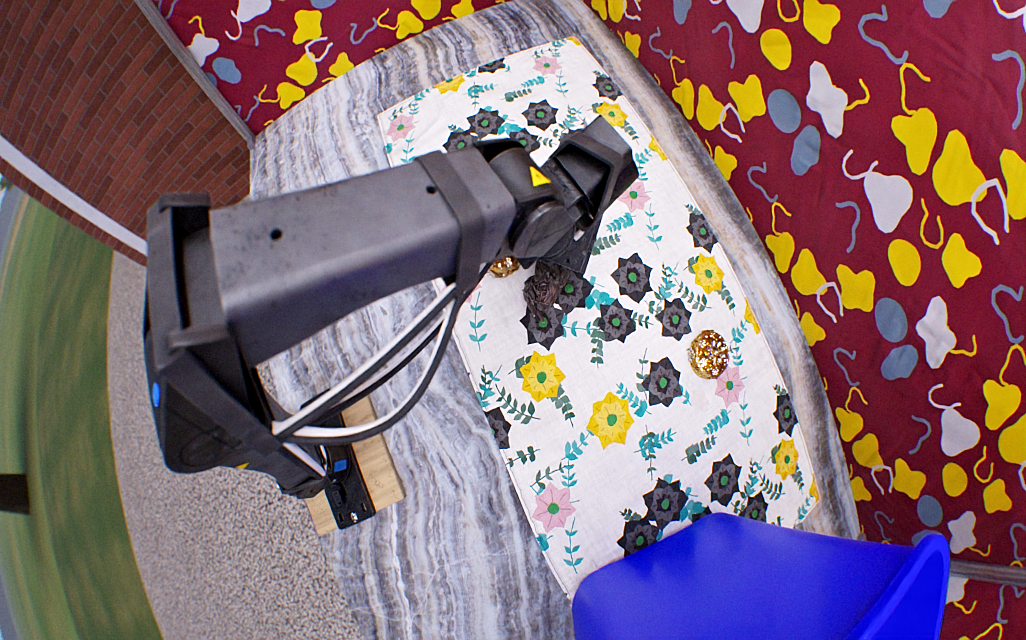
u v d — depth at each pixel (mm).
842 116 286
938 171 170
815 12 241
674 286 532
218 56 397
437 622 419
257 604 1033
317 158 594
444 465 475
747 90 430
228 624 978
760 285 535
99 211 716
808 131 355
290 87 587
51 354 1239
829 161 341
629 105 615
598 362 506
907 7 113
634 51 646
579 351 510
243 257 109
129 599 856
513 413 491
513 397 495
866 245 326
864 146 271
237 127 550
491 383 500
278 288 116
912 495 285
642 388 498
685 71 542
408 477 470
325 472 327
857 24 193
